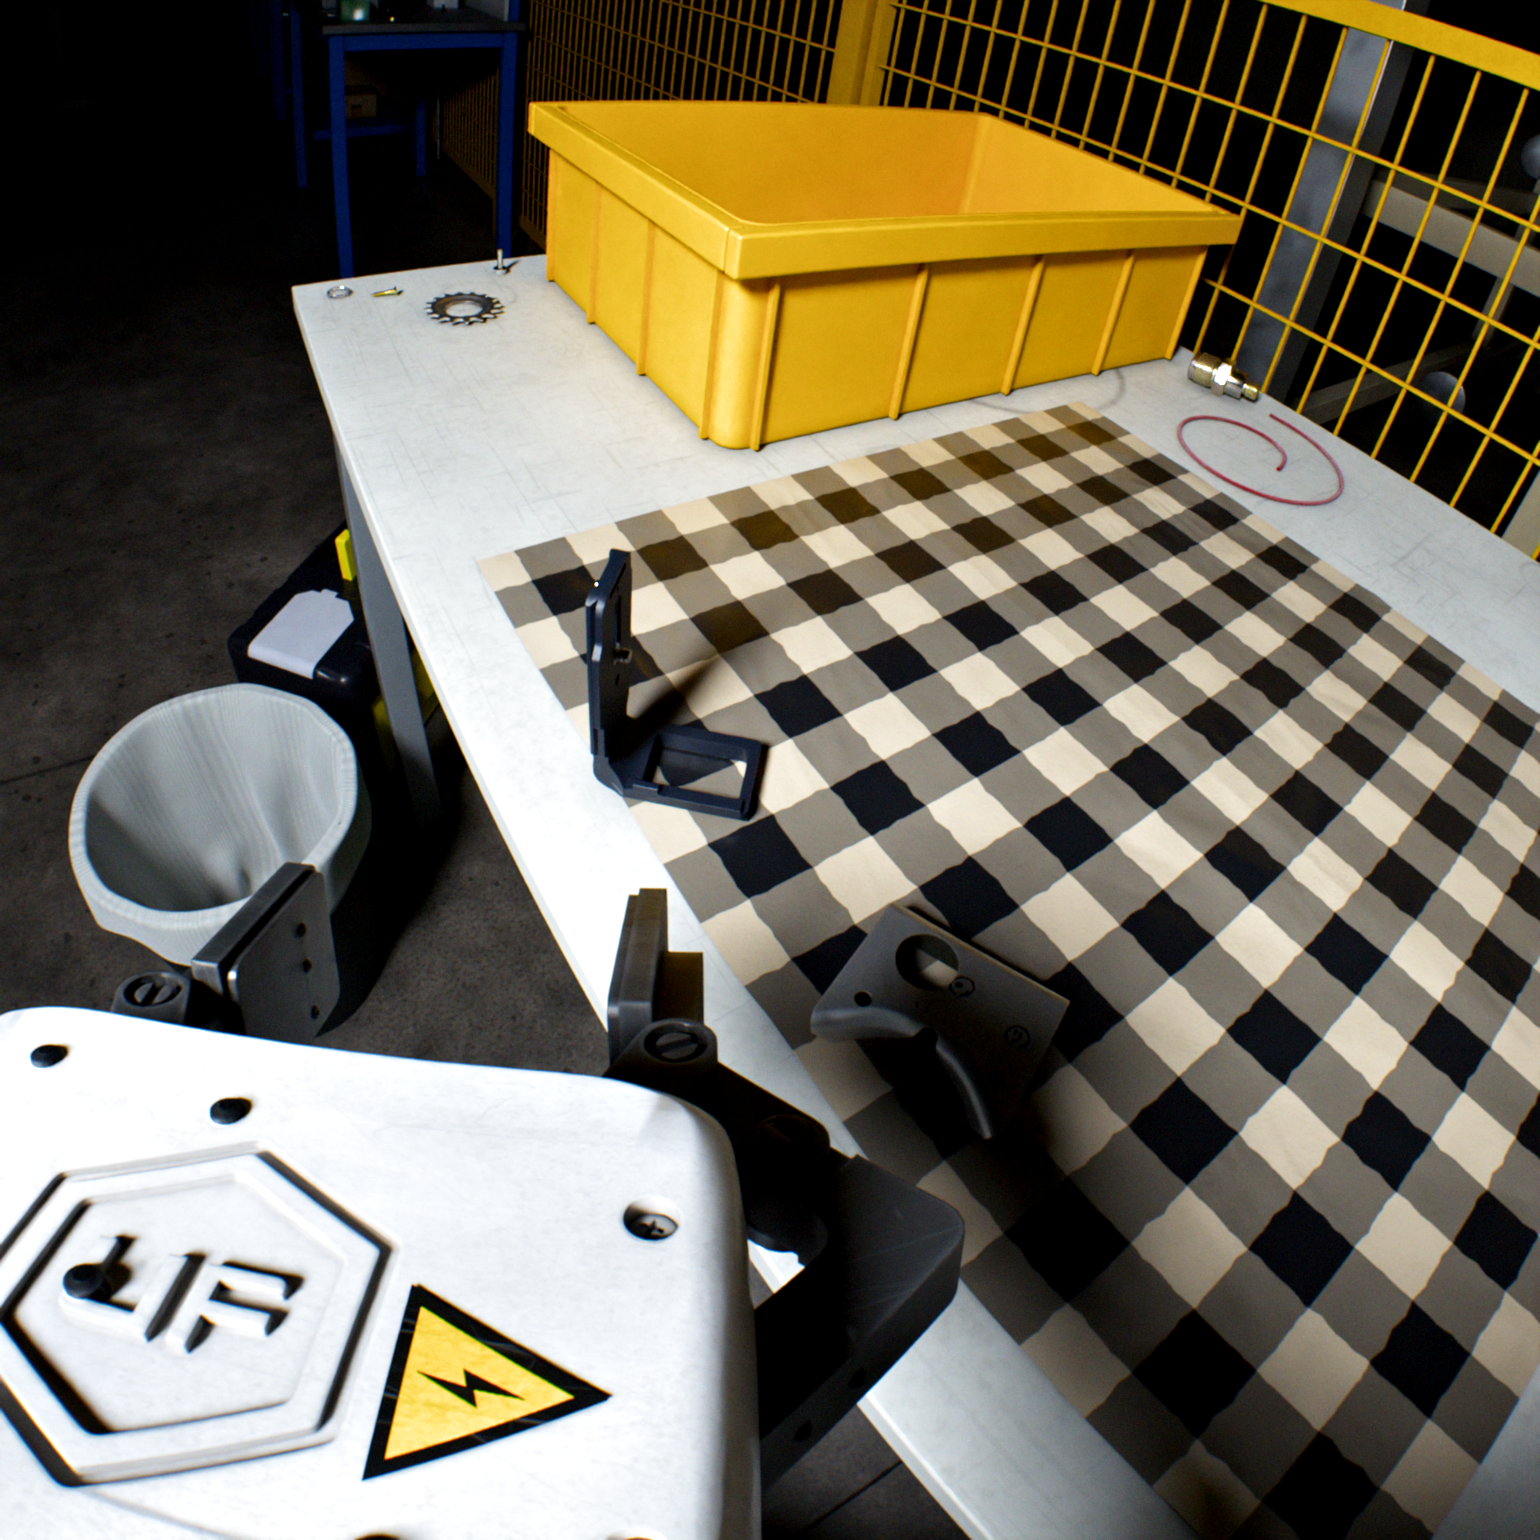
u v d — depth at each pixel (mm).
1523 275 1529
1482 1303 233
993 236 678
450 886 1094
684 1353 57
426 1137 76
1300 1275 249
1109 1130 296
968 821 417
